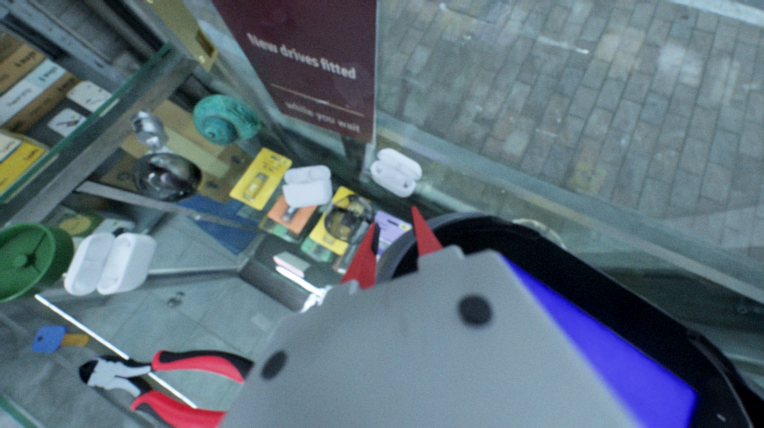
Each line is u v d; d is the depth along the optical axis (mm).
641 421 167
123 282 246
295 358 55
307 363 52
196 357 238
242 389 55
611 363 176
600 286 187
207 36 344
